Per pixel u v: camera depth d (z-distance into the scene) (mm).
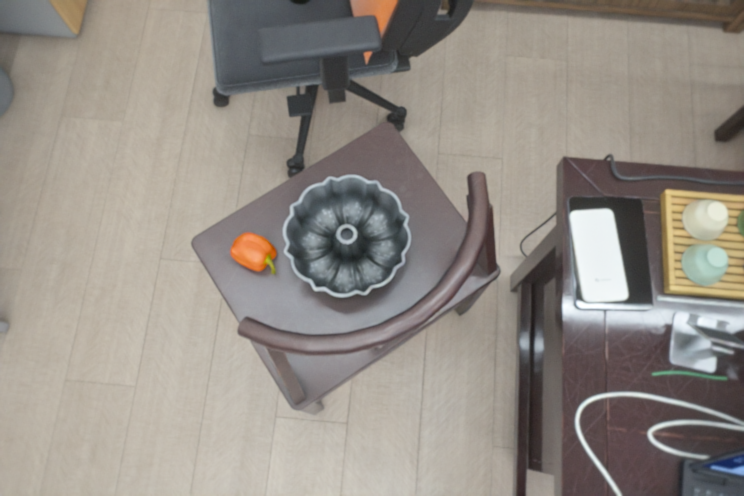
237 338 1746
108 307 1769
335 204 1376
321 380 1282
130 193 1865
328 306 1325
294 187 1400
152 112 1941
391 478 1644
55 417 1684
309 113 1552
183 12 2043
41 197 1861
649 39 2022
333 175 1409
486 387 1711
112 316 1762
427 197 1395
